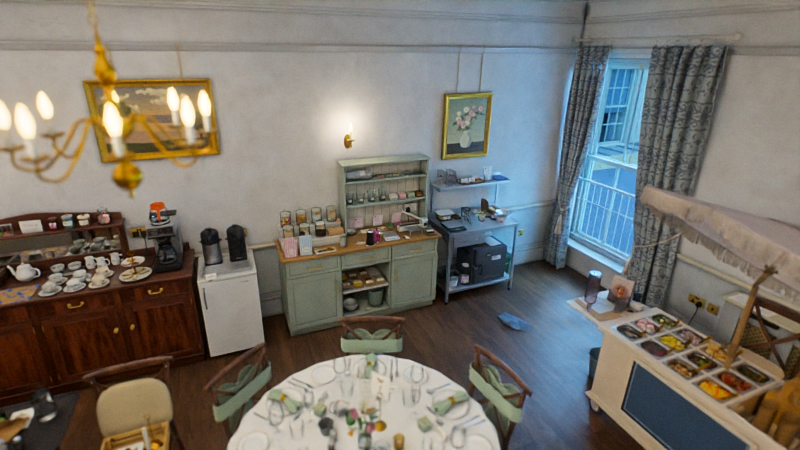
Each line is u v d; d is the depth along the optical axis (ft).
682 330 9.893
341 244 13.220
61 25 10.079
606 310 10.681
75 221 11.376
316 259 12.842
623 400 9.717
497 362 8.477
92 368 11.311
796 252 6.133
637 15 13.502
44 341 10.618
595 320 10.304
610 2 14.006
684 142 12.460
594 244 16.807
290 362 12.498
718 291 12.328
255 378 8.545
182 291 11.503
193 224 12.760
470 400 8.003
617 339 9.609
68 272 11.423
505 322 14.262
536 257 18.613
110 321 11.057
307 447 7.034
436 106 14.460
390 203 14.867
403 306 14.935
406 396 8.084
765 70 10.624
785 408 7.744
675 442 8.663
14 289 10.586
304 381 8.433
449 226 14.643
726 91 11.495
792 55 10.086
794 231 7.267
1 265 11.070
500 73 14.959
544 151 16.893
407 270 14.291
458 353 12.921
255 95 12.199
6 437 7.074
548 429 10.344
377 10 12.579
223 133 12.220
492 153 15.983
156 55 10.985
